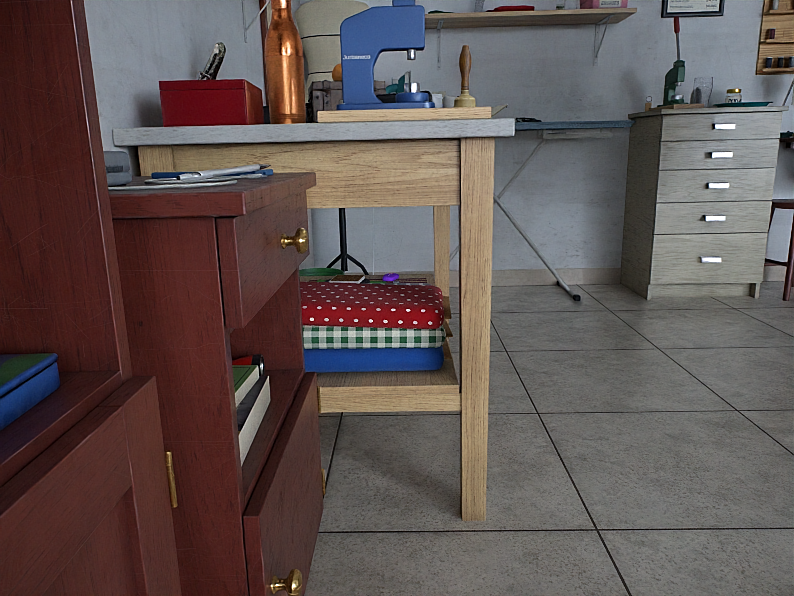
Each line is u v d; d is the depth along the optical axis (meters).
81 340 0.466
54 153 0.434
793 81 3.035
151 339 0.605
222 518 0.651
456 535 1.250
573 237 3.414
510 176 3.343
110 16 1.098
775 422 1.715
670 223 2.967
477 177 1.126
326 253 3.463
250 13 2.119
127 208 0.560
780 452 1.550
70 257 0.451
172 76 1.389
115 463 0.420
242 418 0.769
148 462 0.472
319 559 1.187
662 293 3.114
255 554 0.662
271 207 0.737
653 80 3.213
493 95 3.246
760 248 2.987
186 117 1.109
